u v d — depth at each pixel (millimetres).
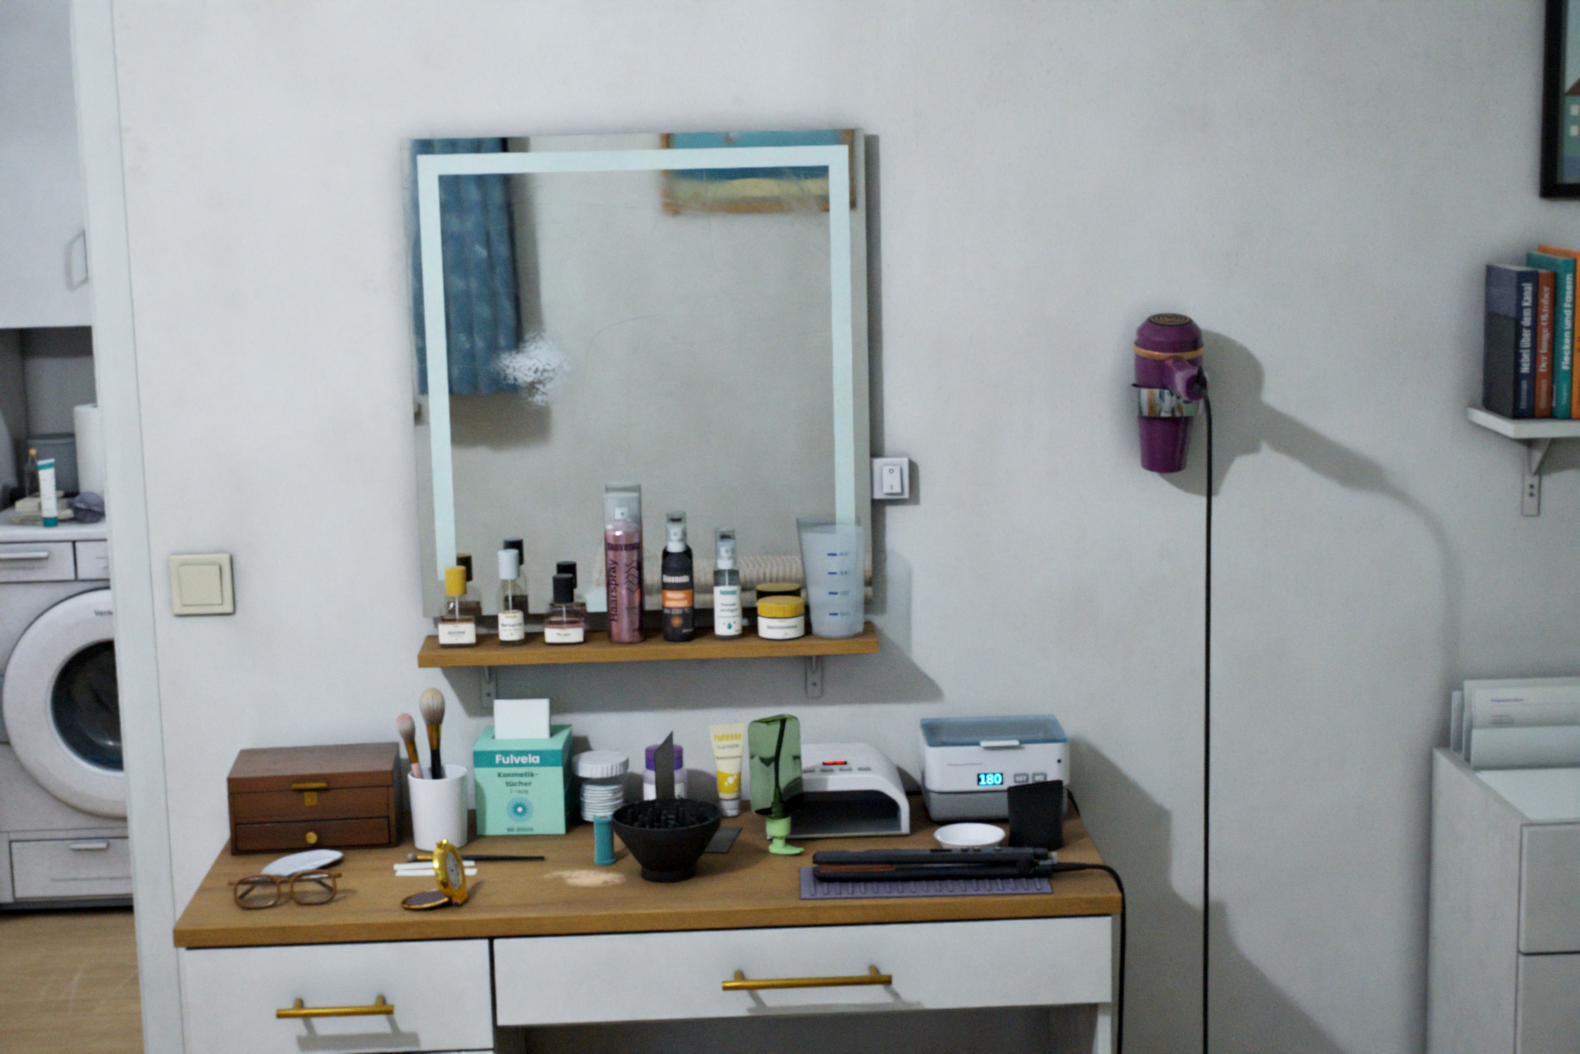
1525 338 3175
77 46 3167
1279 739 3396
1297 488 3336
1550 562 3370
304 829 3160
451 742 3344
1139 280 3277
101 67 3169
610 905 2932
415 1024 2922
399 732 3132
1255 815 3414
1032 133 3237
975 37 3212
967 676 3361
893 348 3278
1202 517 3337
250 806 3151
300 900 2955
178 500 3270
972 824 3155
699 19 3193
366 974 2908
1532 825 3042
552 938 2911
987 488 3317
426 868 3090
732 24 3196
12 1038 4614
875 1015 3439
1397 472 3338
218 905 2965
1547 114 3247
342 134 3197
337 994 2911
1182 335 3178
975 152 3238
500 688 3334
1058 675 3366
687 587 3228
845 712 3362
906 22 3205
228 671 3313
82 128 3186
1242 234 3273
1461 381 3321
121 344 3231
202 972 2899
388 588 3304
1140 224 3264
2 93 5192
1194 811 3409
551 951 2914
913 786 3384
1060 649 3360
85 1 3155
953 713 3369
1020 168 3244
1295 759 3402
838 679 3353
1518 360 3180
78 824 5266
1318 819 3419
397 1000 2916
